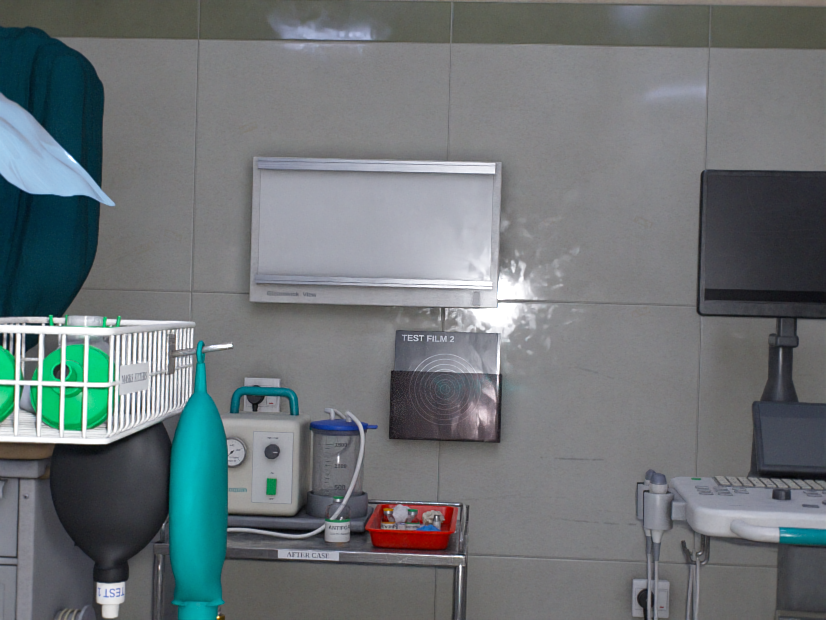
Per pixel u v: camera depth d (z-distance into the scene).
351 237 2.956
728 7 2.951
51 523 2.439
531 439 2.985
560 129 2.976
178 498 0.963
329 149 3.009
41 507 2.381
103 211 3.043
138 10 3.035
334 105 3.008
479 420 2.970
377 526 2.671
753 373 2.953
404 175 2.948
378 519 2.712
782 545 2.611
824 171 2.662
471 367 2.981
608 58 2.968
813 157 2.941
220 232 3.027
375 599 3.010
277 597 3.024
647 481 2.487
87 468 1.133
